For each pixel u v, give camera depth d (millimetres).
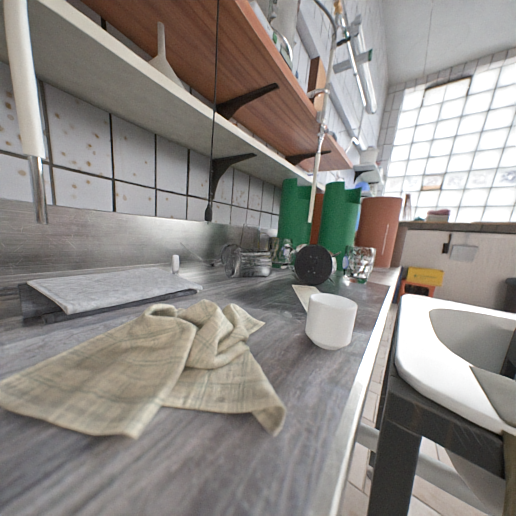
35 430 149
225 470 131
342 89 1909
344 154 1252
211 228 913
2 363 208
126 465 131
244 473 131
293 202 929
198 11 494
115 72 415
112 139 593
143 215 679
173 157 739
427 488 878
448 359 343
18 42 229
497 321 603
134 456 135
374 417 1168
